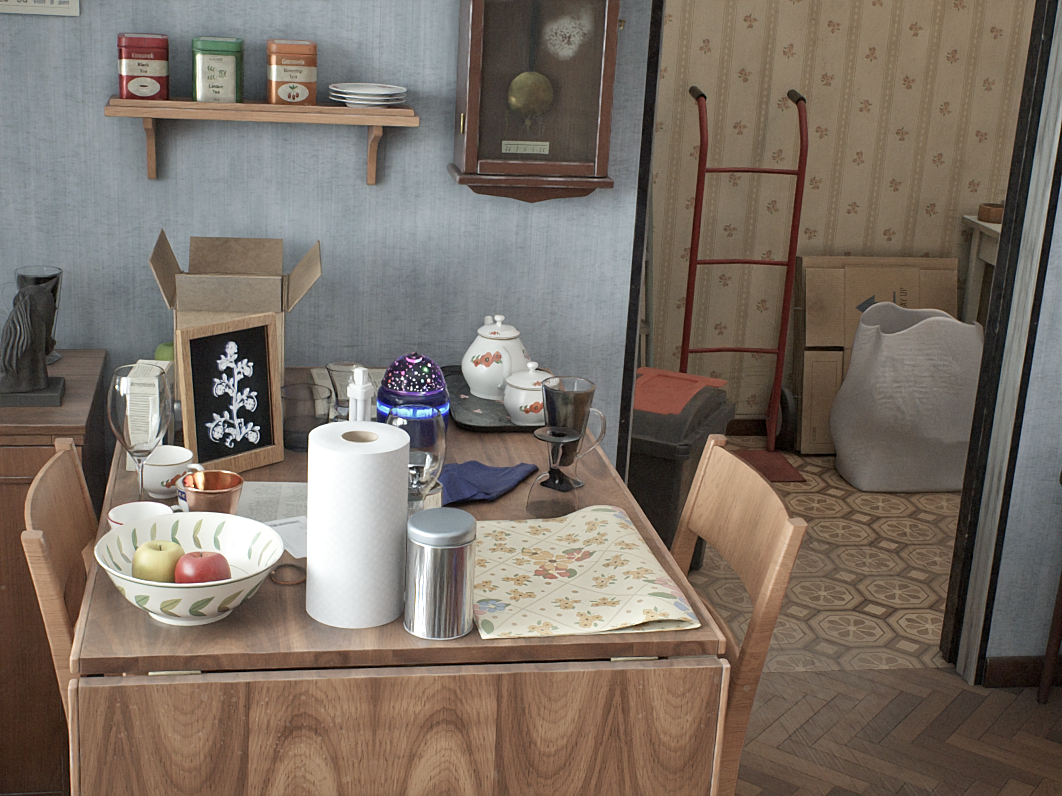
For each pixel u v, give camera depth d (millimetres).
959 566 3580
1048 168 3203
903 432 4649
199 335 2357
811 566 4142
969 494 3532
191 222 2935
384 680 1892
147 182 2899
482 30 2783
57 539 2153
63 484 2223
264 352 2464
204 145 2896
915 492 4724
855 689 3493
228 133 2897
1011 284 3368
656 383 3915
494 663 1990
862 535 4373
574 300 3108
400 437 1951
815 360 4955
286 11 2850
